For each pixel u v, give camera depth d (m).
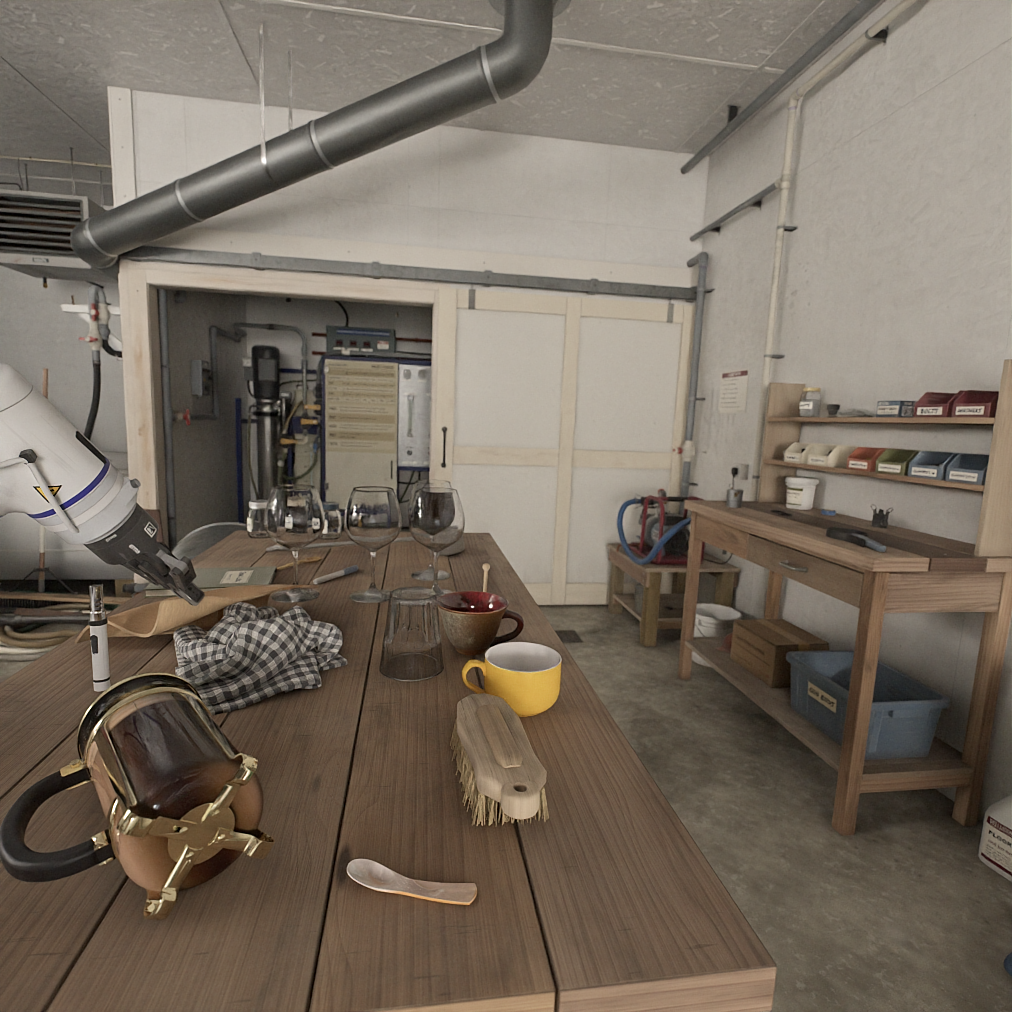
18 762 0.580
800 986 1.309
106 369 5.307
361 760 0.606
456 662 0.858
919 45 2.179
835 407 2.449
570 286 3.635
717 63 2.774
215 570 1.238
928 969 1.363
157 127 3.261
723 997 0.388
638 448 3.881
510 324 3.641
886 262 2.315
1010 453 1.692
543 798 0.519
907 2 2.135
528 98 3.149
